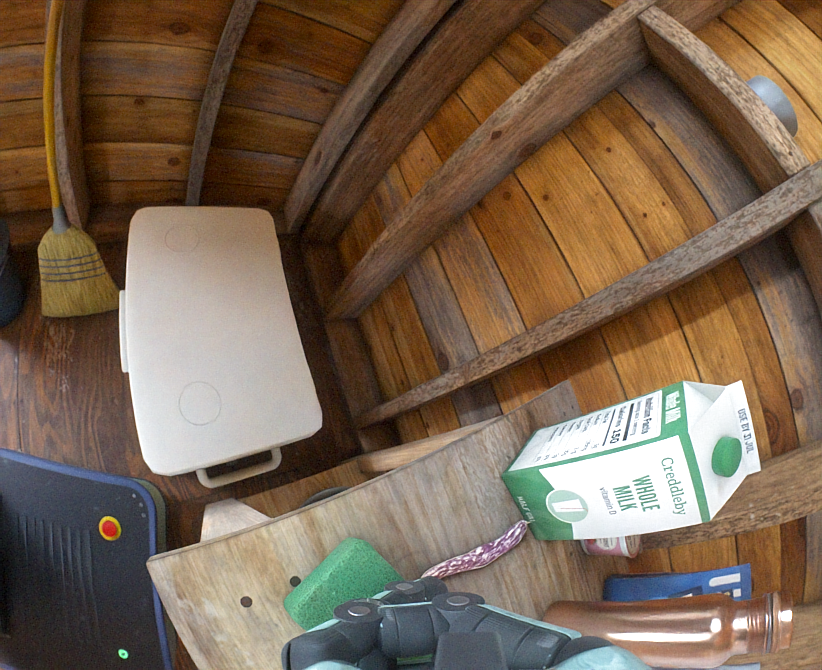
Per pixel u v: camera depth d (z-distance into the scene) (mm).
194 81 531
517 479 289
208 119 564
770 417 337
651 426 213
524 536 290
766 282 331
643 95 414
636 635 170
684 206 419
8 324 400
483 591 233
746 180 322
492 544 253
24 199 419
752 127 221
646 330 510
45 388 461
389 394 1119
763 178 274
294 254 1194
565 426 323
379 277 964
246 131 776
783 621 80
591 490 237
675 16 260
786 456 299
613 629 191
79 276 510
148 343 449
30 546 208
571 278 611
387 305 1069
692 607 154
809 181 178
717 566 384
